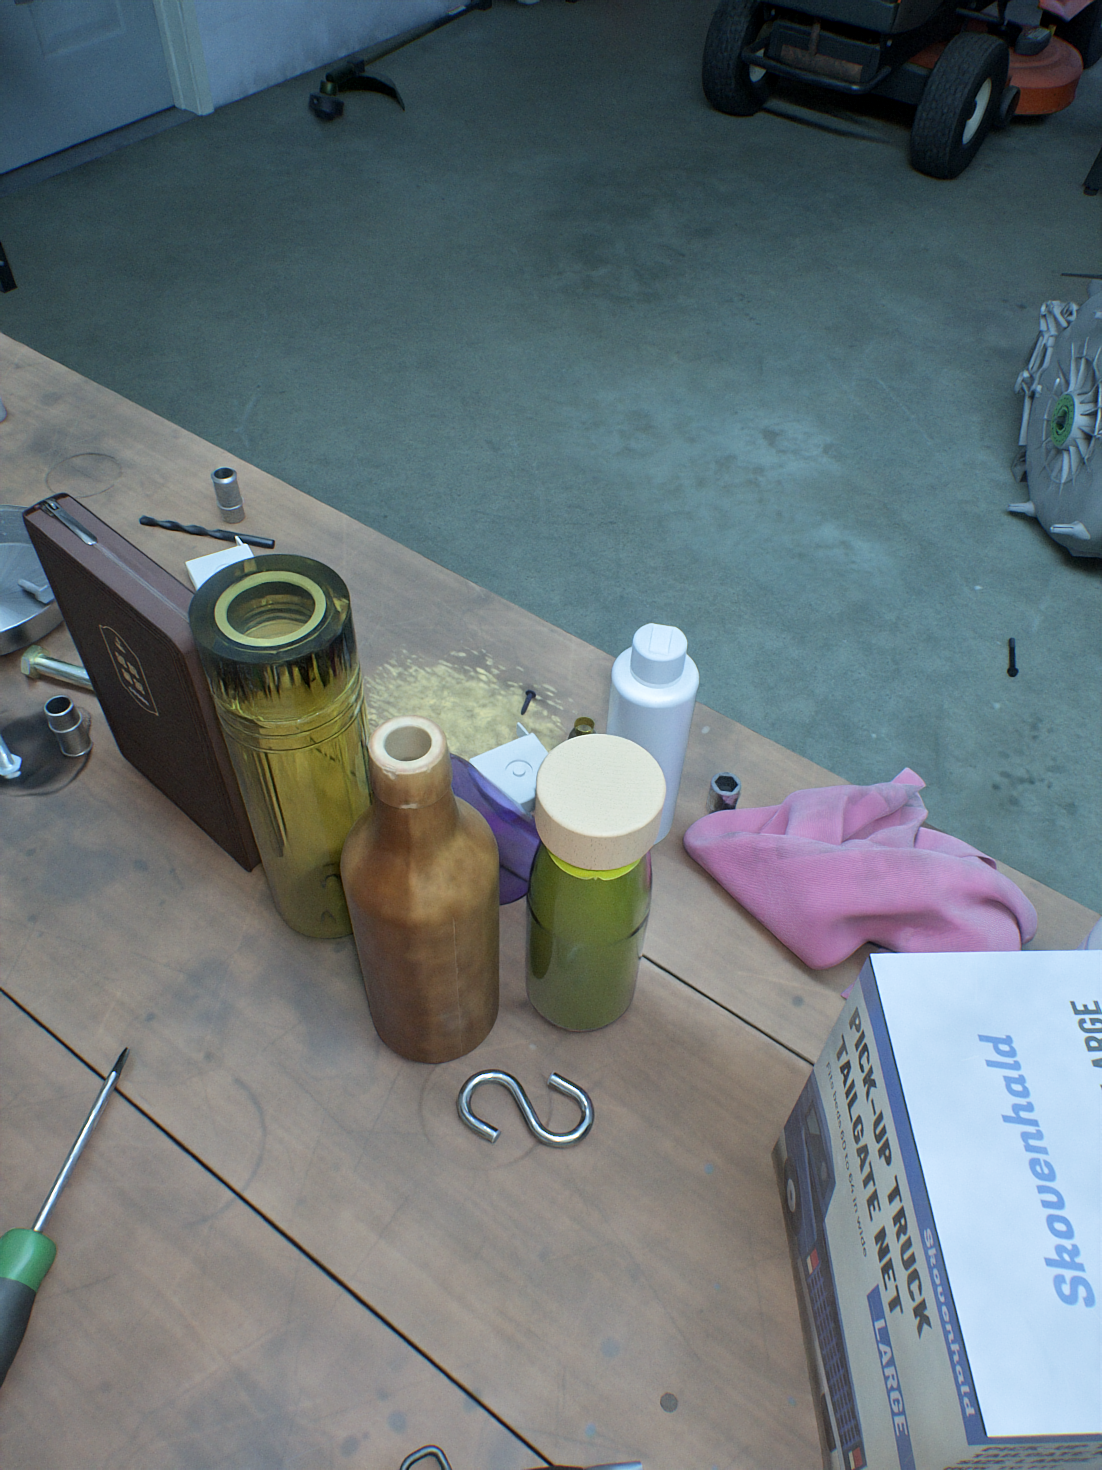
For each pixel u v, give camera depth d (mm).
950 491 2459
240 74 3668
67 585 618
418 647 843
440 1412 522
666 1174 596
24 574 863
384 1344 540
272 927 685
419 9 4161
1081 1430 337
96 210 3174
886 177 3473
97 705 796
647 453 2514
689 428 2581
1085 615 2215
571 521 2353
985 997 429
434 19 4239
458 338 2799
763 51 3672
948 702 2052
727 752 786
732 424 2597
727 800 731
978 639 2161
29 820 730
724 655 2112
